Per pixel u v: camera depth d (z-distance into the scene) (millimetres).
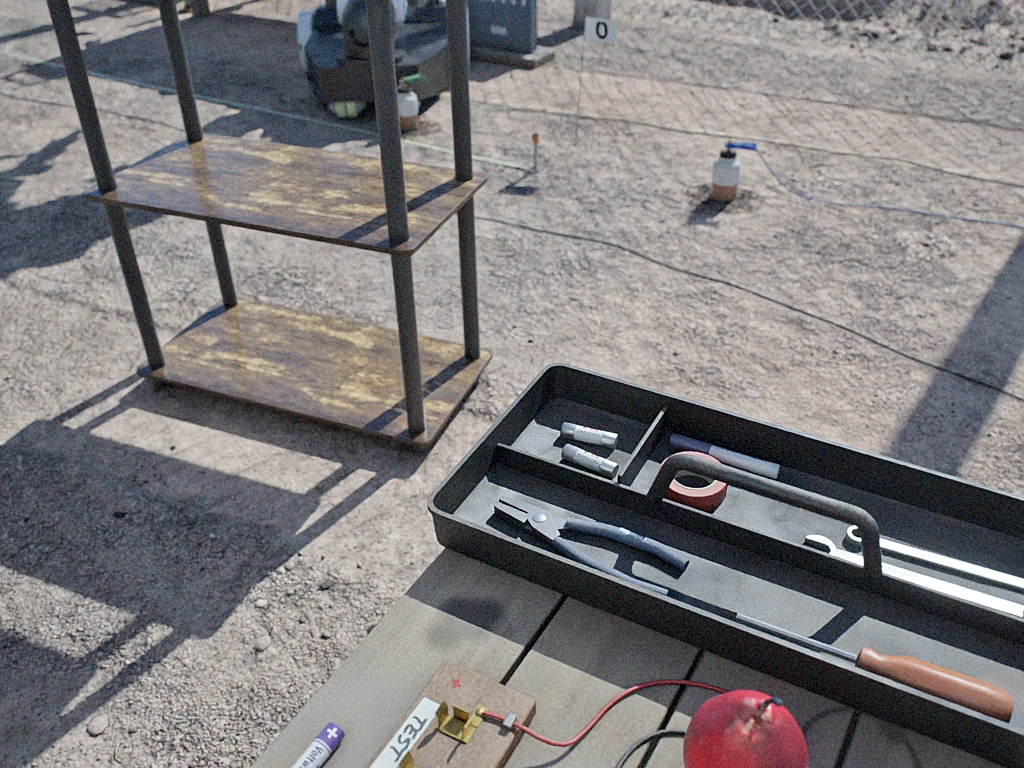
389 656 662
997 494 727
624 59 3325
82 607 1292
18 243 2216
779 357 1773
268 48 3515
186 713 1151
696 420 834
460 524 711
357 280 2038
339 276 2054
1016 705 613
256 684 1186
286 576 1337
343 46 2917
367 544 1387
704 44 3472
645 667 651
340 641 1241
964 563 713
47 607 1292
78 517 1440
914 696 578
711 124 2785
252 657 1221
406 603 702
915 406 1642
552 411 886
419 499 1465
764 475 802
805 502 677
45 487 1498
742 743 520
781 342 1813
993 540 739
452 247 2157
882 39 3477
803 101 2942
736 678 642
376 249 1322
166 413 1656
